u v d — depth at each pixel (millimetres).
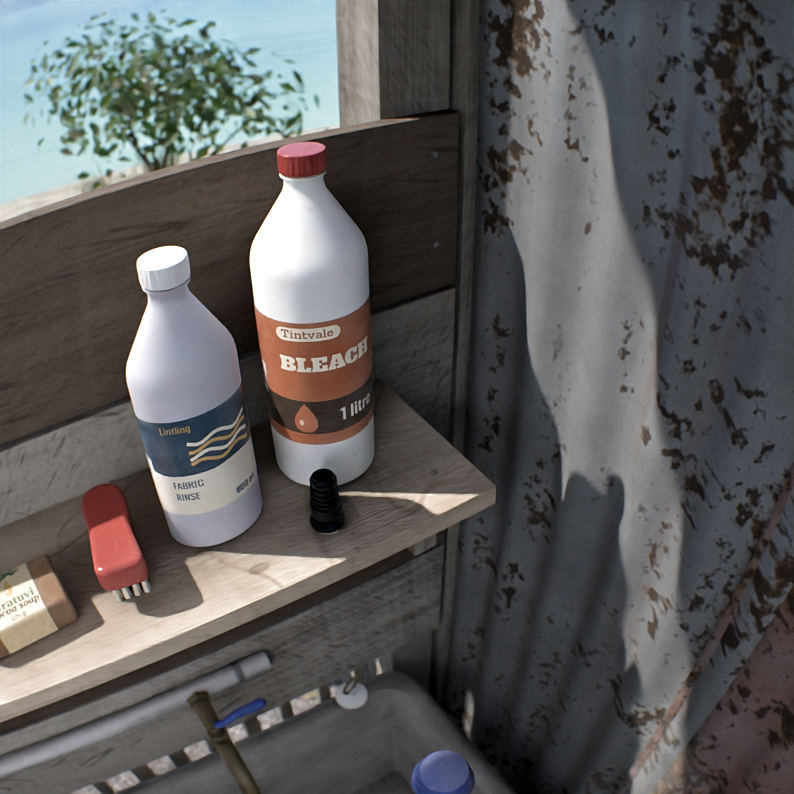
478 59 626
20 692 452
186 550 574
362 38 595
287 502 619
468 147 677
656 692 718
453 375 846
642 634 715
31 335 523
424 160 649
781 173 409
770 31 367
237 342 642
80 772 830
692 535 597
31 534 581
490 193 672
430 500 620
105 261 530
